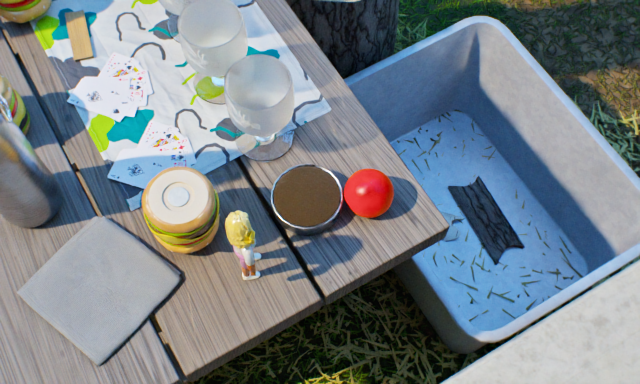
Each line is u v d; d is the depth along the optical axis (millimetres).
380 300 1425
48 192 849
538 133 1411
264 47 995
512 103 1442
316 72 979
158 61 986
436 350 1416
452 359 1377
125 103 956
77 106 957
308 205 870
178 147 928
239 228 741
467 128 1585
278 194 877
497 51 1412
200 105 956
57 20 1015
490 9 1763
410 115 1529
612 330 503
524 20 1749
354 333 1430
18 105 907
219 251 871
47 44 998
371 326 1436
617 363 493
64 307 837
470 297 1425
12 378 809
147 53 992
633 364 493
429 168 1541
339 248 872
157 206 796
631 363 493
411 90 1455
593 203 1357
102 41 1001
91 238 871
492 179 1532
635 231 1283
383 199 854
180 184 810
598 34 1731
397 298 1460
